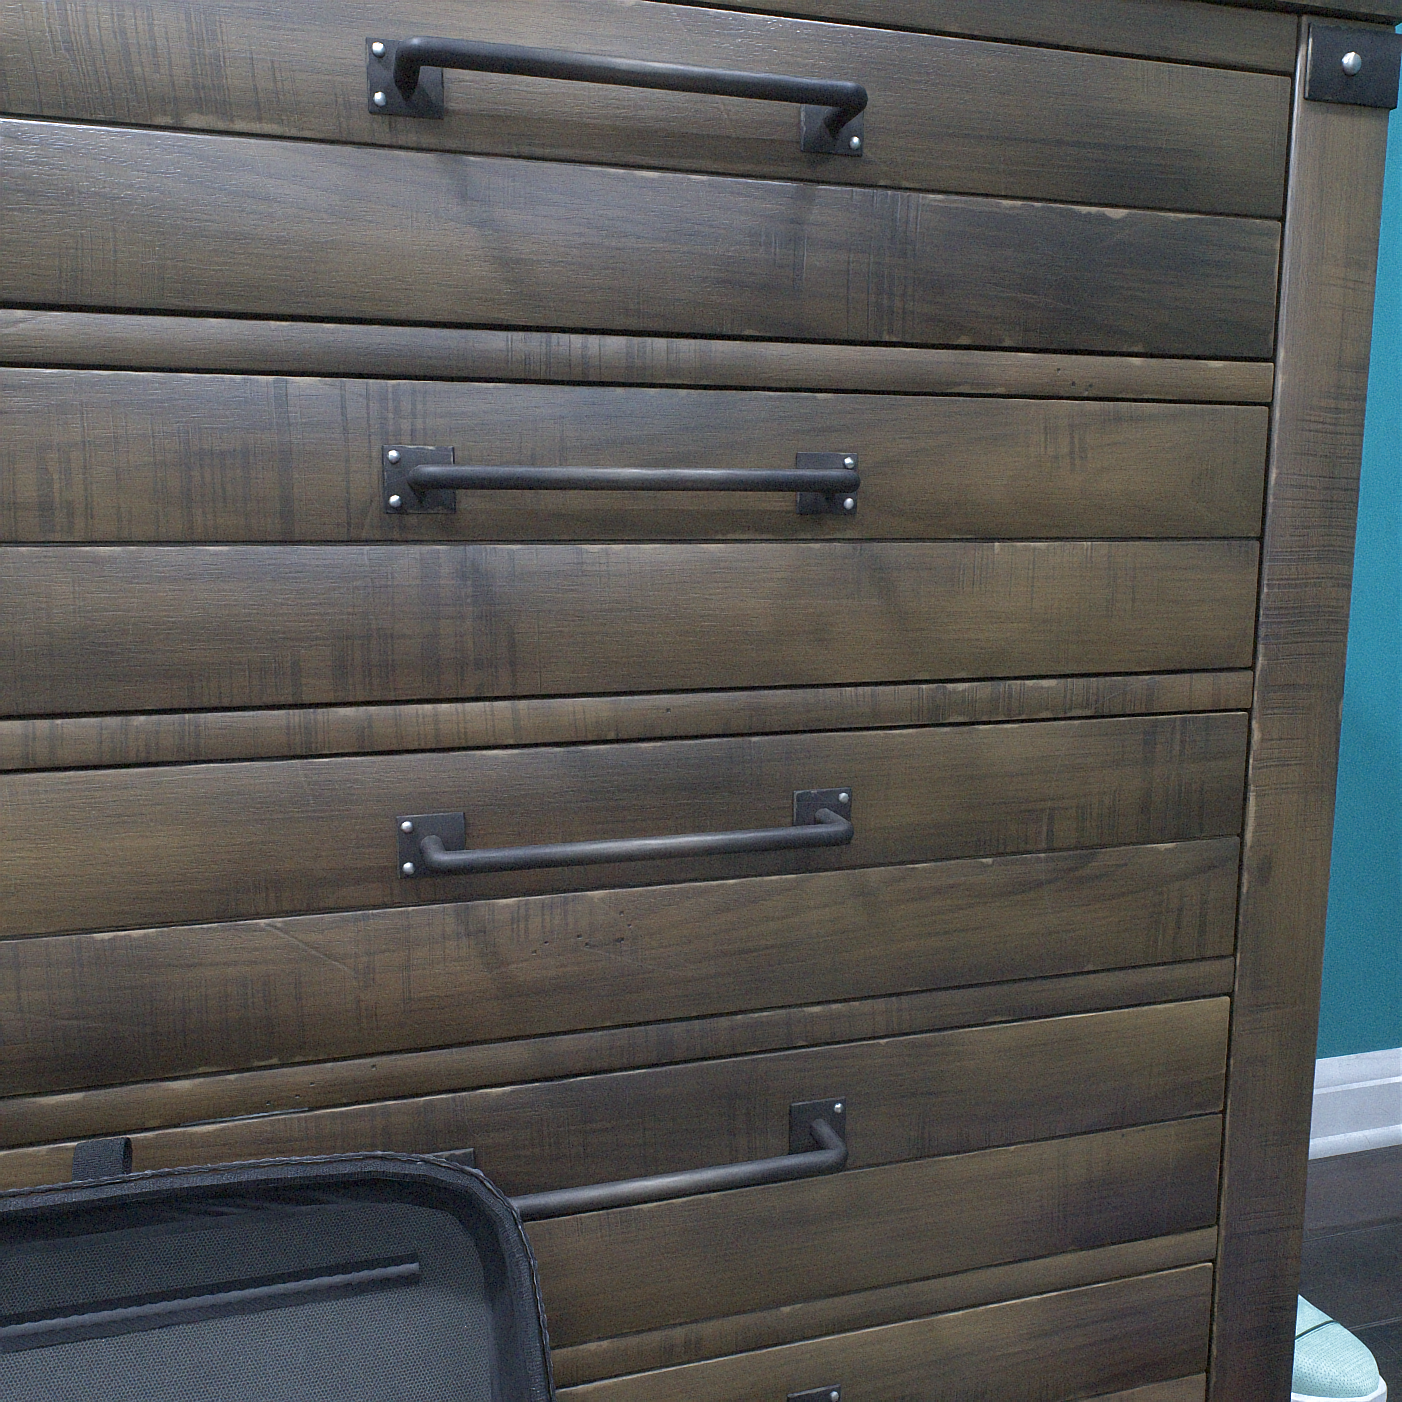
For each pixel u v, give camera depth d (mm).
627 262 597
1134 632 706
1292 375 710
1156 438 693
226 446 559
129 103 529
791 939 673
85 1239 559
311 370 566
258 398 560
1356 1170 1415
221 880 585
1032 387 668
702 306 611
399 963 615
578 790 628
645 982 653
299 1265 574
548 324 592
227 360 555
